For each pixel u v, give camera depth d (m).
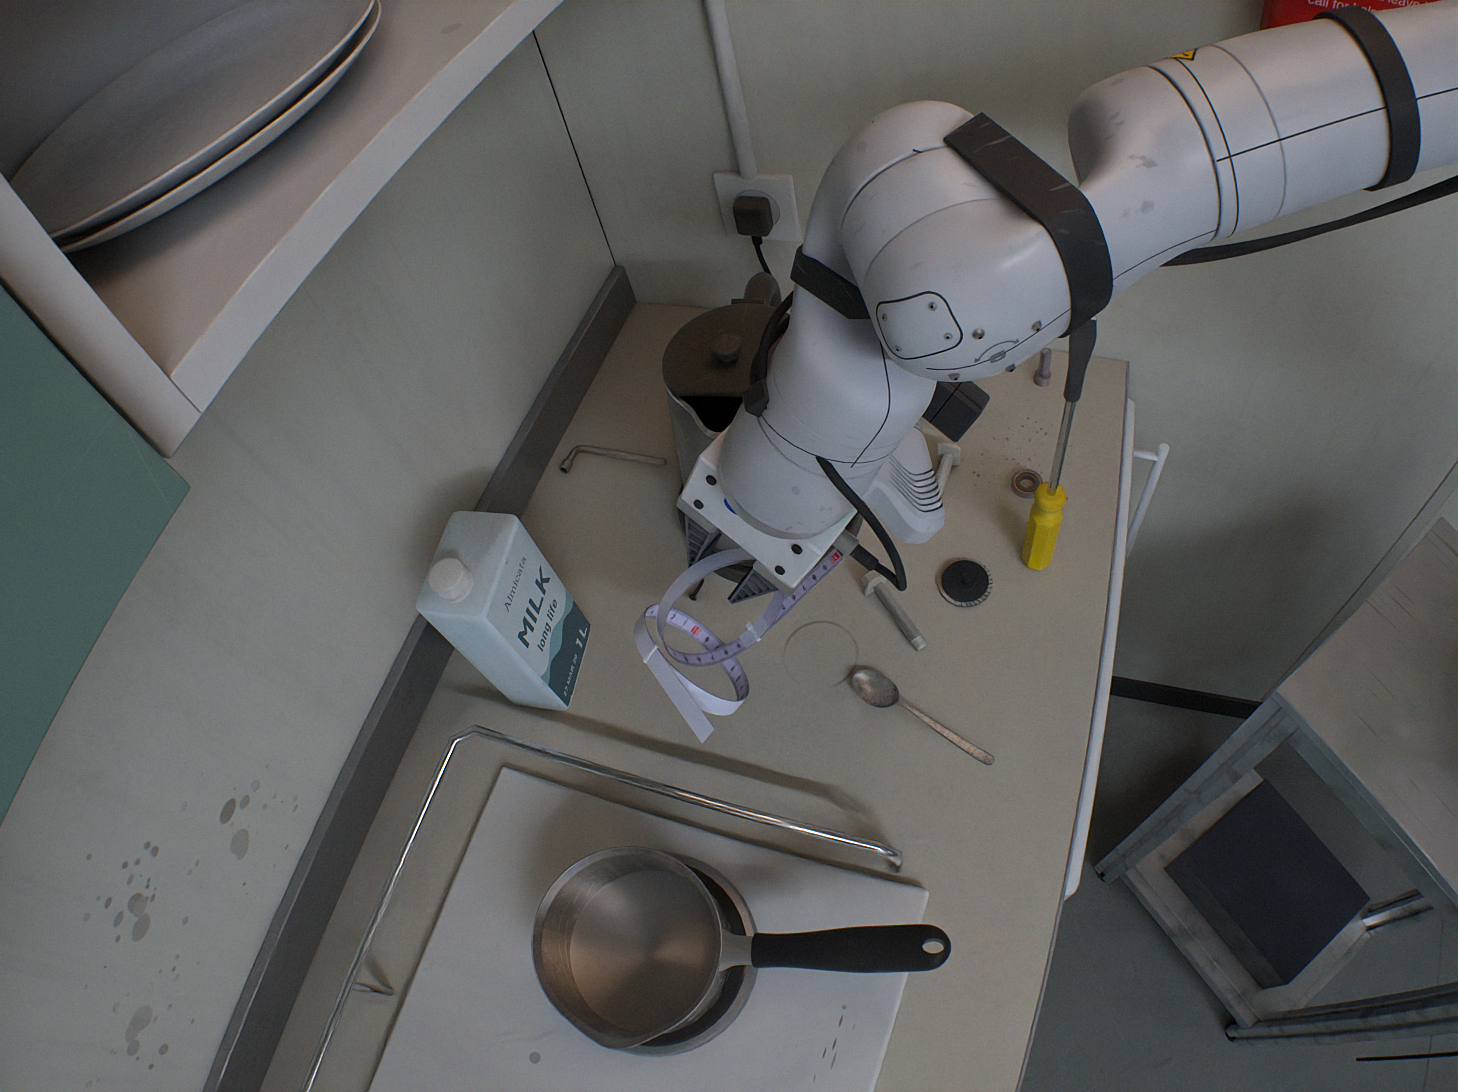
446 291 0.732
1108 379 0.867
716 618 0.787
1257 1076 1.109
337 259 0.600
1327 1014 0.863
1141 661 1.420
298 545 0.615
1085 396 0.860
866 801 0.669
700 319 0.694
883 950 0.499
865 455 0.367
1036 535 0.712
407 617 0.759
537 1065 0.574
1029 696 0.694
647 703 0.750
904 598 0.767
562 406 0.933
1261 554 1.069
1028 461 0.826
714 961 0.536
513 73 0.748
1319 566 1.045
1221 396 0.871
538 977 0.540
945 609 0.753
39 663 0.174
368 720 0.716
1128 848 1.172
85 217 0.270
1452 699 0.625
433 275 0.710
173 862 0.519
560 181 0.866
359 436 0.662
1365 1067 1.061
